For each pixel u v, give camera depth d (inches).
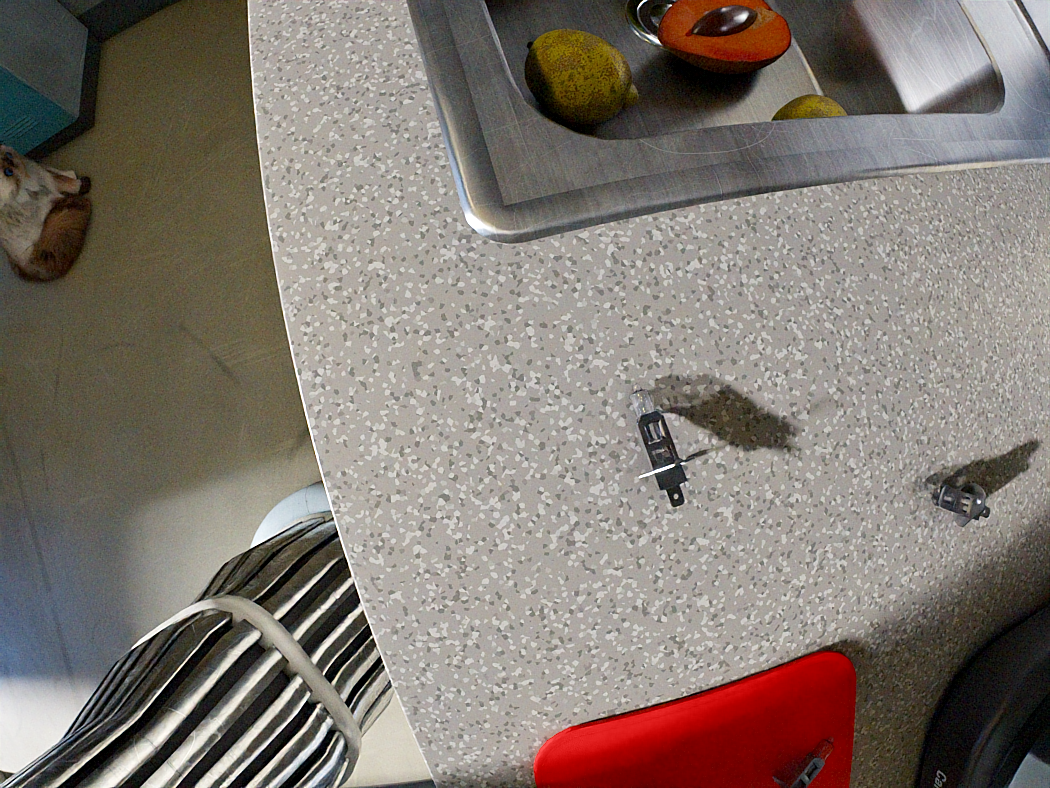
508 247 7.47
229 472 42.64
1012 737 5.74
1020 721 5.75
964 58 8.59
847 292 7.56
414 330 7.42
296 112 7.47
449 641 7.32
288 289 7.40
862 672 7.41
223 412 42.76
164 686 12.28
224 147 43.34
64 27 35.76
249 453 42.72
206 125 43.37
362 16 7.54
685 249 7.52
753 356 7.50
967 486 7.20
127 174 43.09
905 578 7.47
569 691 7.33
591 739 7.18
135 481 42.40
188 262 43.01
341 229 7.44
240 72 43.57
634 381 7.46
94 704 11.86
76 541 42.05
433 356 7.41
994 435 7.57
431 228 7.46
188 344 42.83
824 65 13.79
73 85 38.60
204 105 43.42
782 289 7.54
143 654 14.23
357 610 23.07
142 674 12.61
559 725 7.31
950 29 8.55
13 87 30.33
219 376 42.83
